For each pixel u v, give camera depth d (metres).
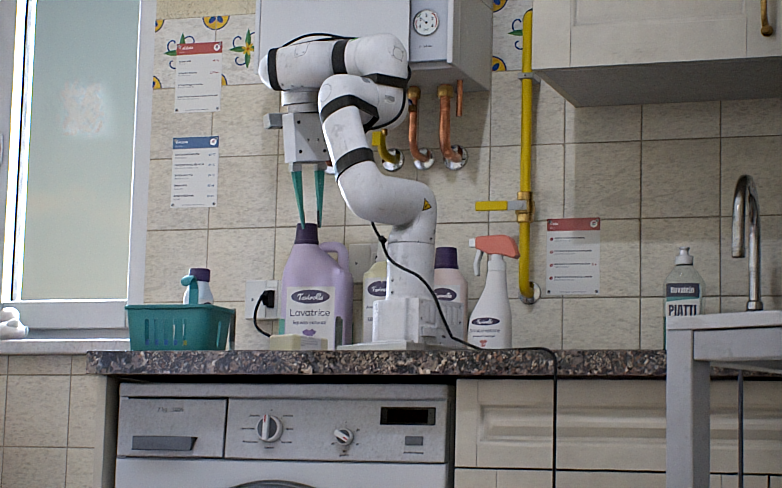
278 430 3.146
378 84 3.240
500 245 3.399
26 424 3.950
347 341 3.630
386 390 3.104
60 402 3.931
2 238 4.170
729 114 3.545
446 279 3.575
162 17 3.979
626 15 3.301
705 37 3.241
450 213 3.702
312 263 3.637
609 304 3.571
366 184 3.100
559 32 3.330
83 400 3.914
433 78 3.607
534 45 3.342
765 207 3.498
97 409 3.255
